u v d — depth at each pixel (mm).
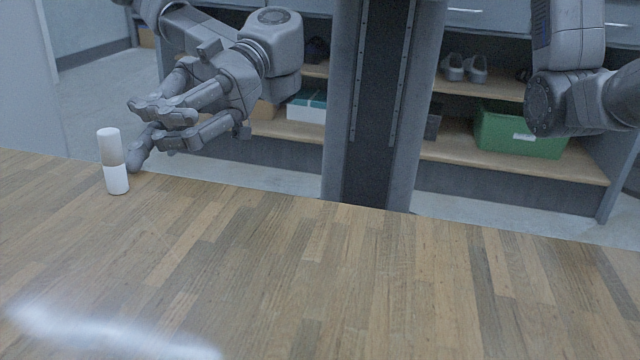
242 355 300
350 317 337
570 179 1783
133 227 421
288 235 425
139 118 2501
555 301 367
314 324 329
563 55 635
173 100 489
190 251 394
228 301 344
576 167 1859
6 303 327
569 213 1862
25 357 288
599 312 359
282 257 395
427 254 413
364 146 1042
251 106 548
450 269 395
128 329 313
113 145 443
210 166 2041
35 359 287
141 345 302
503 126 1878
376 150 1040
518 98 1748
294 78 668
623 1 1416
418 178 1935
